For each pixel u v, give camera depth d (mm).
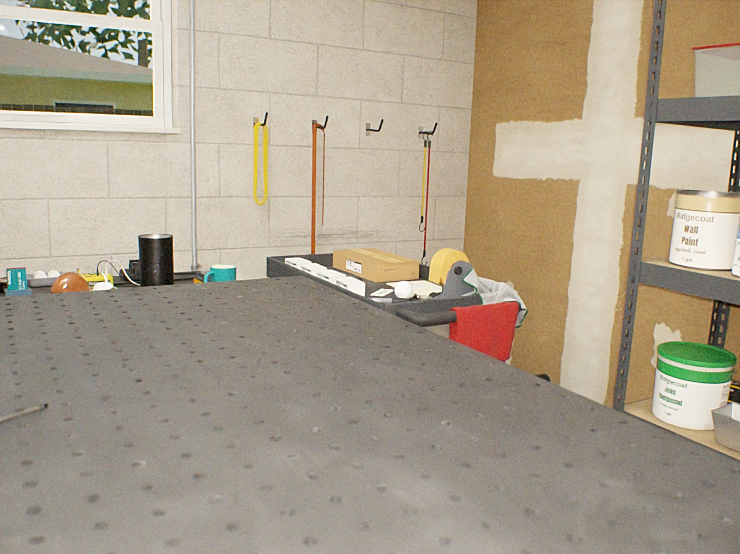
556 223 2618
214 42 2394
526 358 2822
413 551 529
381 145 2827
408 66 2822
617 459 705
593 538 554
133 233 2375
